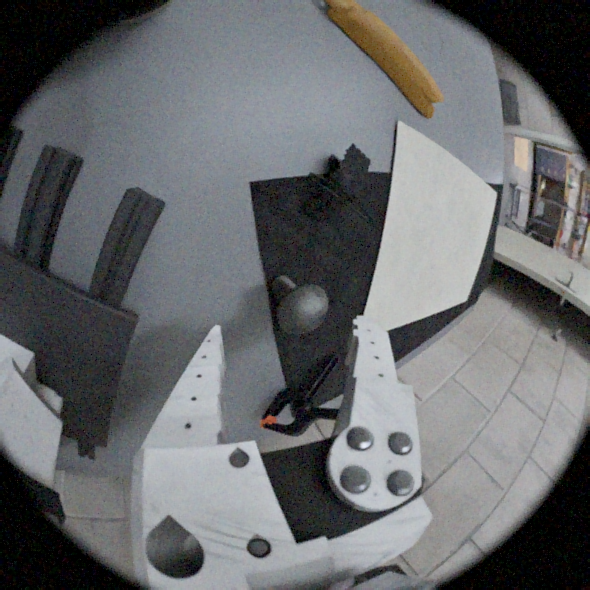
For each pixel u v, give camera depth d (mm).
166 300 128
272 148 112
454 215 208
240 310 154
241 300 151
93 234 90
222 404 66
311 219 142
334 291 180
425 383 618
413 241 194
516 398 446
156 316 129
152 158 88
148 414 162
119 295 94
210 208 115
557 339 528
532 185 2458
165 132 84
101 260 83
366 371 72
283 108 101
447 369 640
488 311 832
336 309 191
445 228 210
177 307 133
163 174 95
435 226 200
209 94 82
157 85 68
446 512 268
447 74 116
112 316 92
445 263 241
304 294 115
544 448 248
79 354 89
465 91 133
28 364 65
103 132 68
